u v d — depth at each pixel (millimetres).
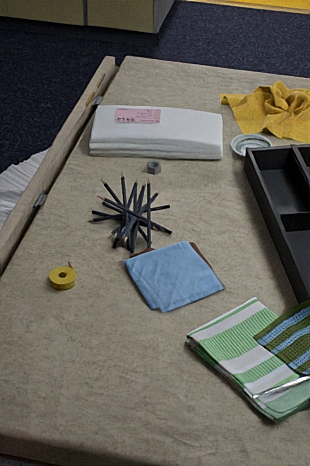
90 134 2073
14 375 1475
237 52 4218
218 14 4550
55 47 4226
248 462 1345
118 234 1752
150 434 1383
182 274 1665
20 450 1400
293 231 1777
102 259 1715
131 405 1428
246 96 2154
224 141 2060
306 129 2103
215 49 4239
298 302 1621
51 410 1417
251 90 2251
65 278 1643
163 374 1483
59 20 4213
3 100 3823
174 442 1372
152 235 1777
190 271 1672
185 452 1357
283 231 1694
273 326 1556
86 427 1391
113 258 1718
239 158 2004
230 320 1558
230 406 1431
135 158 1996
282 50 4243
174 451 1358
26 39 4287
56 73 4022
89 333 1555
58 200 1865
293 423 1406
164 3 4225
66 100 3832
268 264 1713
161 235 1777
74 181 1921
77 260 1711
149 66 2343
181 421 1405
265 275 1687
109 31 4255
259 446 1369
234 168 1972
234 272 1692
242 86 2267
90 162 1980
